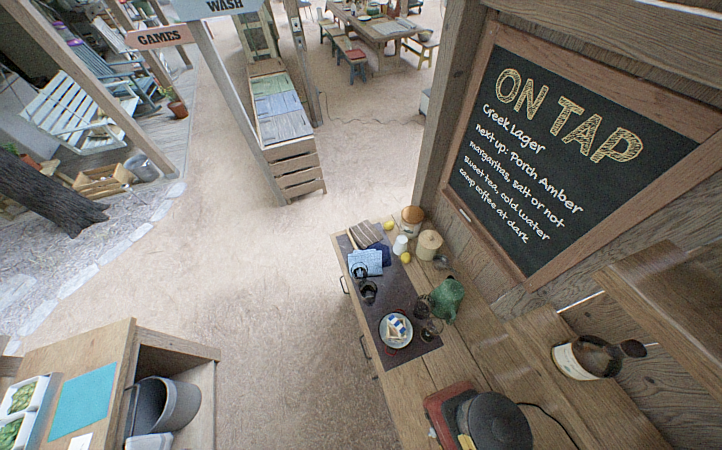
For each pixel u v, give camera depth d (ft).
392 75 15.631
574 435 2.902
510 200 2.717
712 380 1.101
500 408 2.002
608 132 1.690
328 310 6.852
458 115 3.148
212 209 9.350
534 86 2.072
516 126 2.355
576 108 1.828
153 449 3.474
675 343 1.187
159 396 5.267
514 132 2.397
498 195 2.867
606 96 1.615
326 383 5.818
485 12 2.310
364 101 13.794
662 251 1.455
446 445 2.621
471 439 1.965
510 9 1.979
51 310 7.197
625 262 1.423
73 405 3.291
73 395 3.360
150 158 9.561
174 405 4.622
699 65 1.198
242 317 6.841
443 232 4.548
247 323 6.737
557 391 2.060
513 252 2.927
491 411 1.992
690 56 1.215
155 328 6.765
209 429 5.145
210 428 5.154
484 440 1.892
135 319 4.059
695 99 1.305
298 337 6.462
